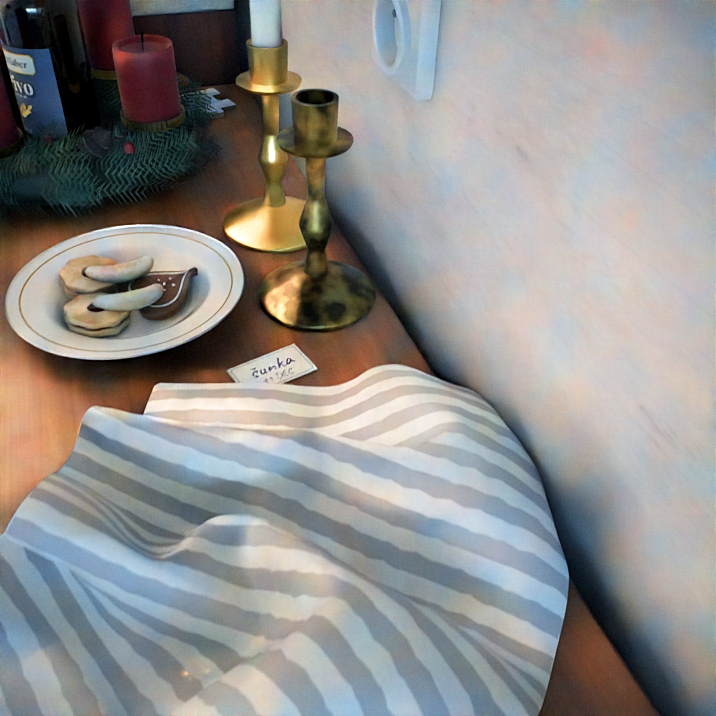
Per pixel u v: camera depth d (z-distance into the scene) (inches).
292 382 18.65
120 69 23.95
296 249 23.25
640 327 12.35
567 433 15.20
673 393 11.91
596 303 13.37
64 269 20.73
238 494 14.83
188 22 32.46
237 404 17.44
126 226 22.79
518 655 13.14
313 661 10.47
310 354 19.49
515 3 13.86
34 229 23.85
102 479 14.84
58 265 21.28
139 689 12.59
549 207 14.16
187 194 25.86
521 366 16.46
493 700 11.35
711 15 9.72
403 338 20.10
